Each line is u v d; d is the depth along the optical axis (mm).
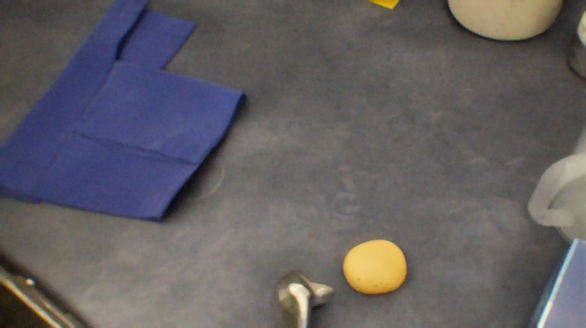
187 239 452
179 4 619
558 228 448
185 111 521
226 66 562
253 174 487
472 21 564
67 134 512
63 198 475
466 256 437
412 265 434
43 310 535
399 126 512
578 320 332
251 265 438
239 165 492
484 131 506
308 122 518
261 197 473
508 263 432
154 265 440
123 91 535
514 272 428
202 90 525
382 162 490
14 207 475
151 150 498
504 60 556
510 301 415
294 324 387
